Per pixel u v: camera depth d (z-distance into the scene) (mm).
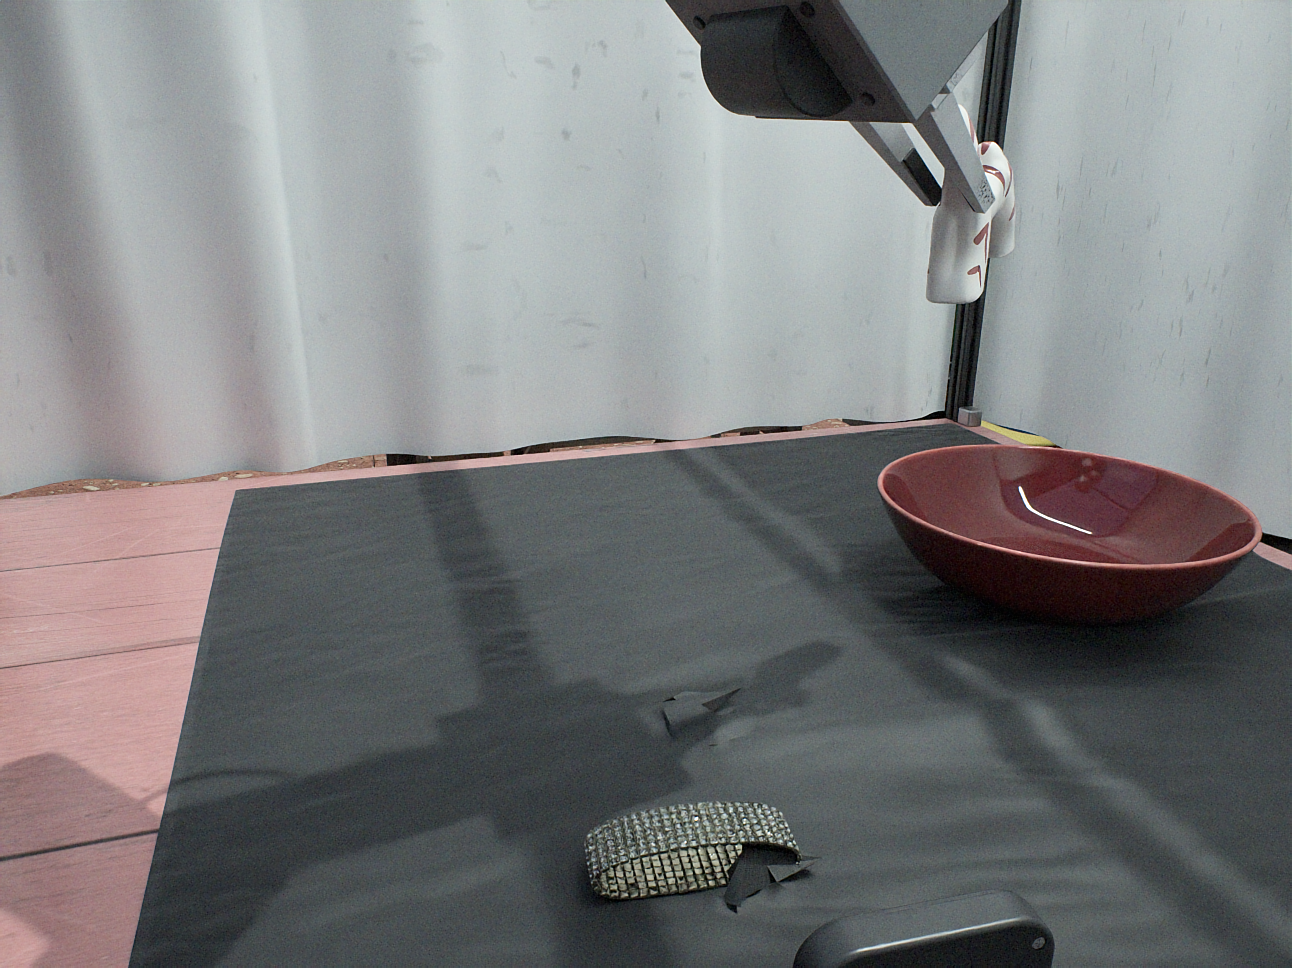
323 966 343
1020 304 997
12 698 510
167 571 665
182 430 840
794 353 1008
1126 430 876
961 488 719
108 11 736
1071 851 404
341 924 362
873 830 415
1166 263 820
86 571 663
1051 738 479
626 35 859
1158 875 390
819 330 1015
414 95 814
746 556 695
